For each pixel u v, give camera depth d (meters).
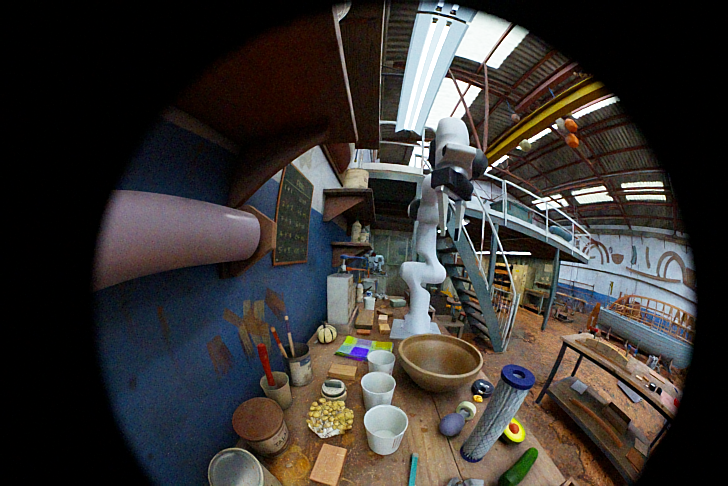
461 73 1.132
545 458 0.196
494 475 0.207
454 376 0.407
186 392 0.133
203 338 0.209
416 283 0.896
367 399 0.396
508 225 2.699
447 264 2.711
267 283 0.470
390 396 0.402
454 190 0.315
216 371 0.234
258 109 0.102
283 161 0.221
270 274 0.482
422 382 0.457
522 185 6.464
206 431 0.147
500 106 1.990
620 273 3.483
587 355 0.785
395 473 0.243
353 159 1.348
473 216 2.633
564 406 0.879
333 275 0.857
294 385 0.458
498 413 0.231
